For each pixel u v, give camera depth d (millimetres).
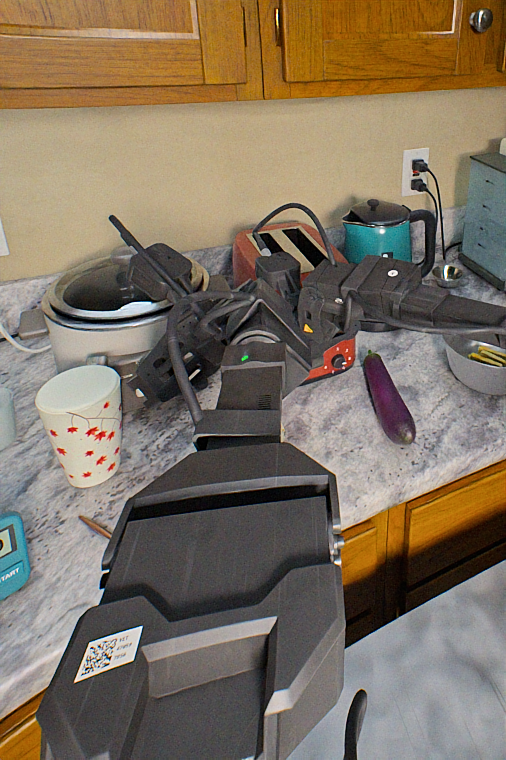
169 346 373
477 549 934
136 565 248
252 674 227
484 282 1306
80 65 685
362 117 1248
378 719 599
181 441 836
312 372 942
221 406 371
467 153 1426
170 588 240
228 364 418
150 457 809
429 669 634
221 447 330
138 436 843
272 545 257
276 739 213
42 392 720
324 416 890
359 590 822
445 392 952
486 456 845
